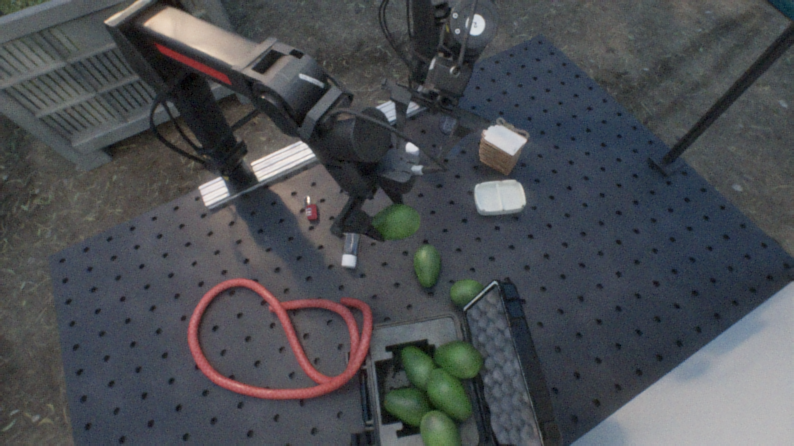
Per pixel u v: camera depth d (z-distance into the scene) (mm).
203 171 1966
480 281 789
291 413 689
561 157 922
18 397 1501
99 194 1921
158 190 1921
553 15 2427
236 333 757
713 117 751
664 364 706
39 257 1773
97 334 765
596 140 942
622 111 981
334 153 448
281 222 880
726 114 2020
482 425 670
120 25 462
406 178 462
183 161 1993
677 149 856
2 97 1536
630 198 865
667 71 2177
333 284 796
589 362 711
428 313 762
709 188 870
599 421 667
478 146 945
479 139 955
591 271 791
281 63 418
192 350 729
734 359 564
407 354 676
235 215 879
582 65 2220
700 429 428
